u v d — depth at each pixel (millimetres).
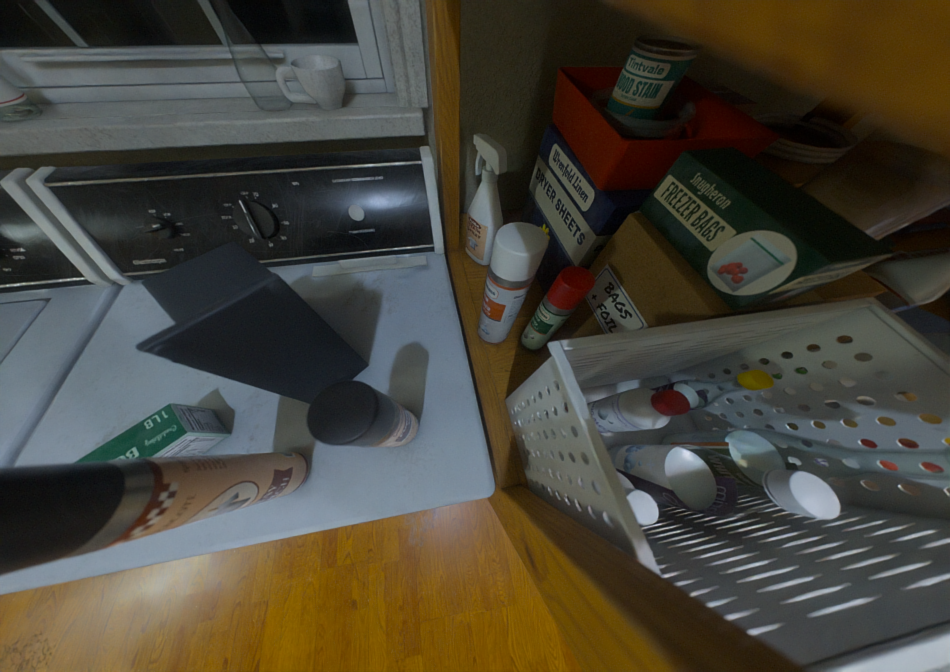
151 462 170
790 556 215
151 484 159
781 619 158
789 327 277
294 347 255
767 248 221
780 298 246
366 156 439
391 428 224
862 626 145
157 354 166
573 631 165
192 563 952
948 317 587
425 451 343
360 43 456
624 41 464
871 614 151
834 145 429
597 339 219
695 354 337
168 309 200
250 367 231
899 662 128
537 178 525
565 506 262
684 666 78
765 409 345
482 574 955
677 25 50
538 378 277
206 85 472
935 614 144
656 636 90
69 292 462
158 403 367
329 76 425
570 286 319
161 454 285
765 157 403
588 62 483
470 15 406
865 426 263
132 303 453
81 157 490
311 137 486
